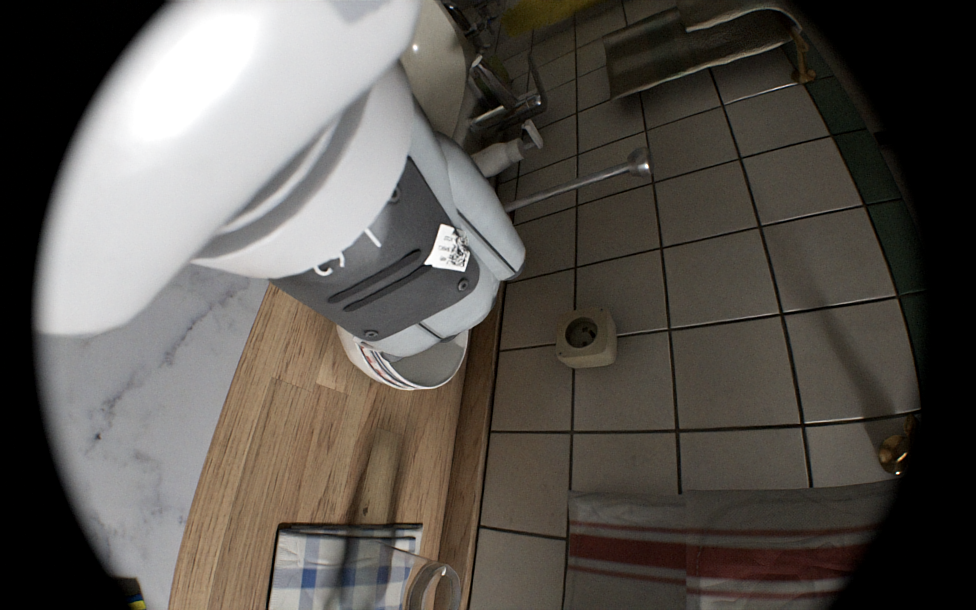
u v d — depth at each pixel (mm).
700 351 399
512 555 415
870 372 301
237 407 295
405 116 51
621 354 447
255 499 294
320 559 325
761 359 362
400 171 53
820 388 322
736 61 528
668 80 590
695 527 262
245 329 308
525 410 484
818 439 308
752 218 424
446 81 793
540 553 400
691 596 243
